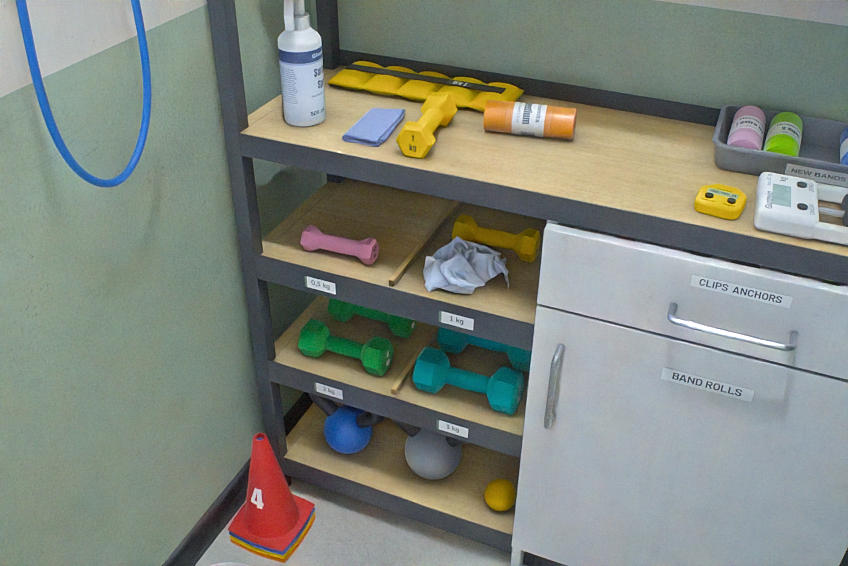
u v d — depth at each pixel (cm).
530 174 121.5
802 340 110.0
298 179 170.6
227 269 153.9
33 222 108.0
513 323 130.9
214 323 154.0
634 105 140.1
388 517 175.3
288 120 135.3
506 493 160.6
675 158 126.2
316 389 158.3
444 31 150.8
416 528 173.0
